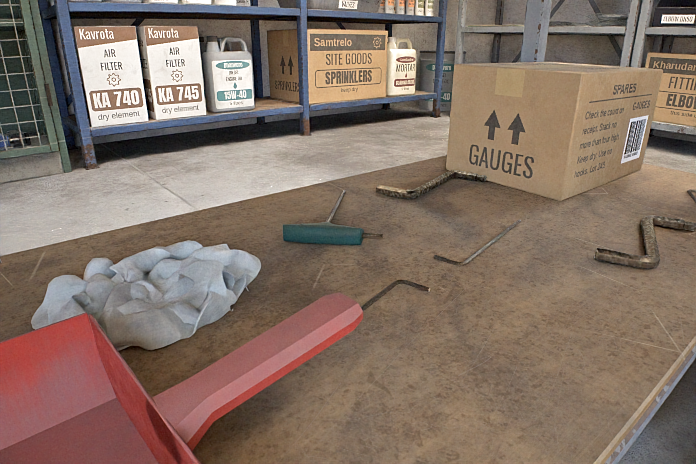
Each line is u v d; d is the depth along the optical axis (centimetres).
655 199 66.8
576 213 61.0
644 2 179.7
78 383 27.9
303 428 26.9
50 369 27.3
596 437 26.0
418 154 179.7
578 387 30.0
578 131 62.5
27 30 133.6
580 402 28.7
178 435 19.4
